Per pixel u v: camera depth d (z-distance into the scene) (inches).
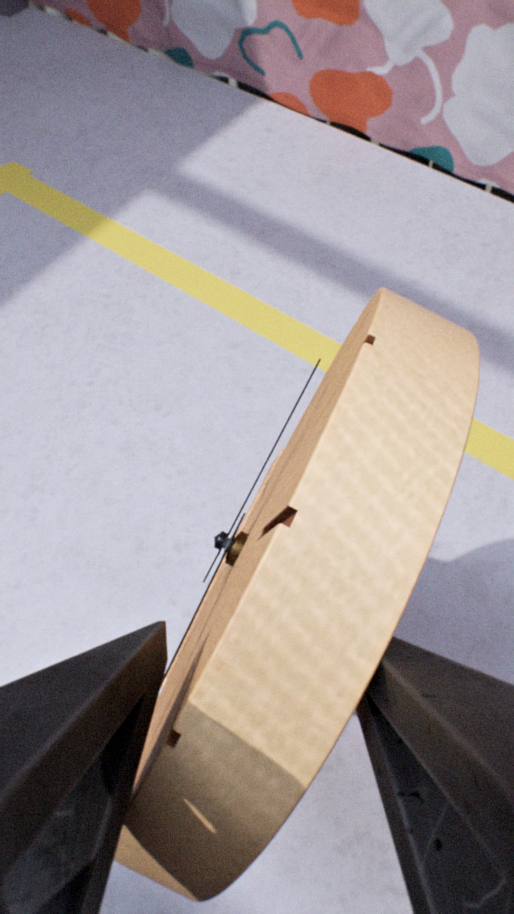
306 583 4.40
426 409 5.01
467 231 23.52
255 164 25.76
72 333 21.59
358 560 4.45
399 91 24.13
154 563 17.46
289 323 21.53
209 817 4.67
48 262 23.32
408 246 23.21
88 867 3.78
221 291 22.34
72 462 19.10
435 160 25.45
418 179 25.05
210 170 25.65
